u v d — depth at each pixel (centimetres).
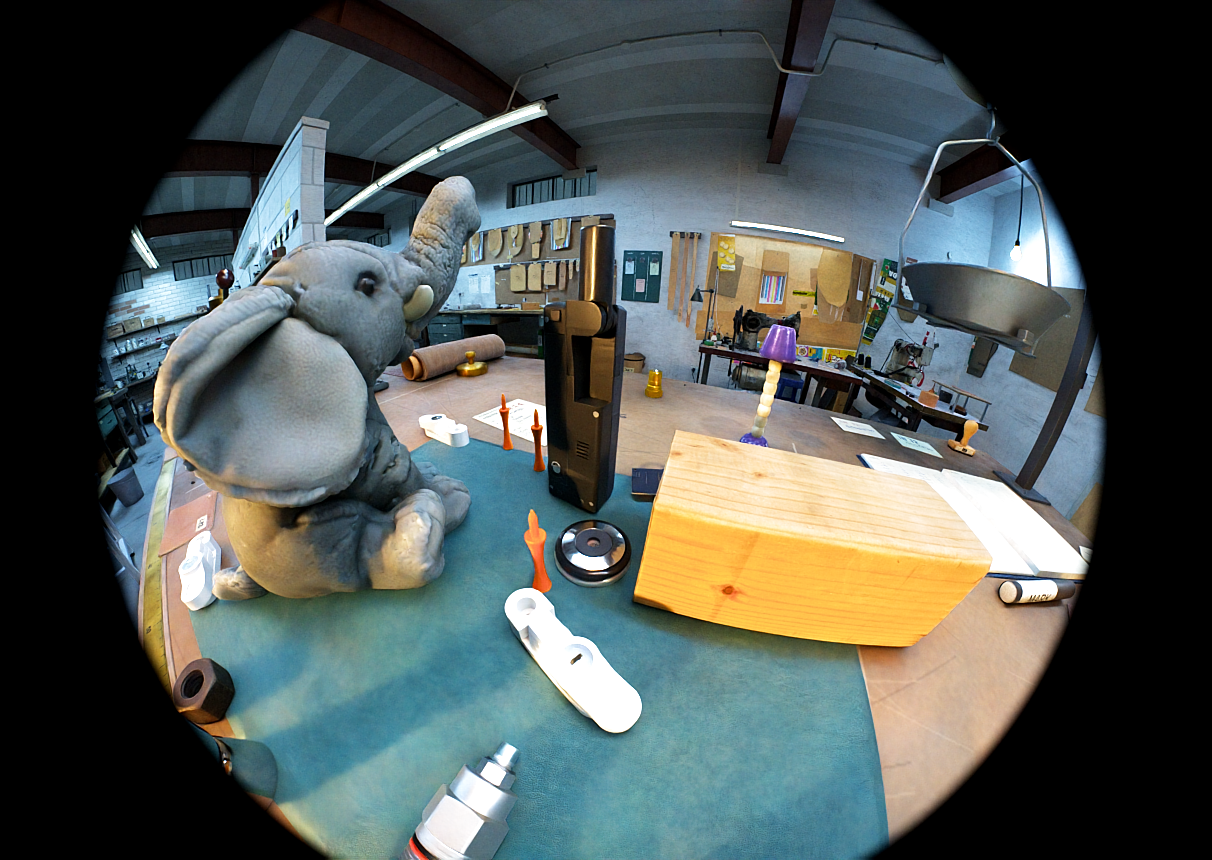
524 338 405.9
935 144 98.6
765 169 207.5
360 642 11.7
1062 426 16.4
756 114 162.7
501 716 10.1
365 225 398.4
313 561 10.7
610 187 278.0
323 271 10.0
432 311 17.3
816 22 47.0
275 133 108.7
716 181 235.1
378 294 13.3
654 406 49.3
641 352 346.8
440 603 15.4
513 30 91.8
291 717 6.6
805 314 253.8
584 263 16.2
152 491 86.1
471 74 122.9
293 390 9.4
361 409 12.1
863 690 9.6
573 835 5.6
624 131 228.3
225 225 183.8
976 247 136.9
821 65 85.9
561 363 20.3
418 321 16.5
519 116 154.4
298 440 9.5
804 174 196.4
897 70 59.6
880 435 42.8
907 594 9.6
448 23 75.7
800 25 52.3
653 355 342.3
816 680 10.9
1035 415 95.8
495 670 12.2
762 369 181.4
